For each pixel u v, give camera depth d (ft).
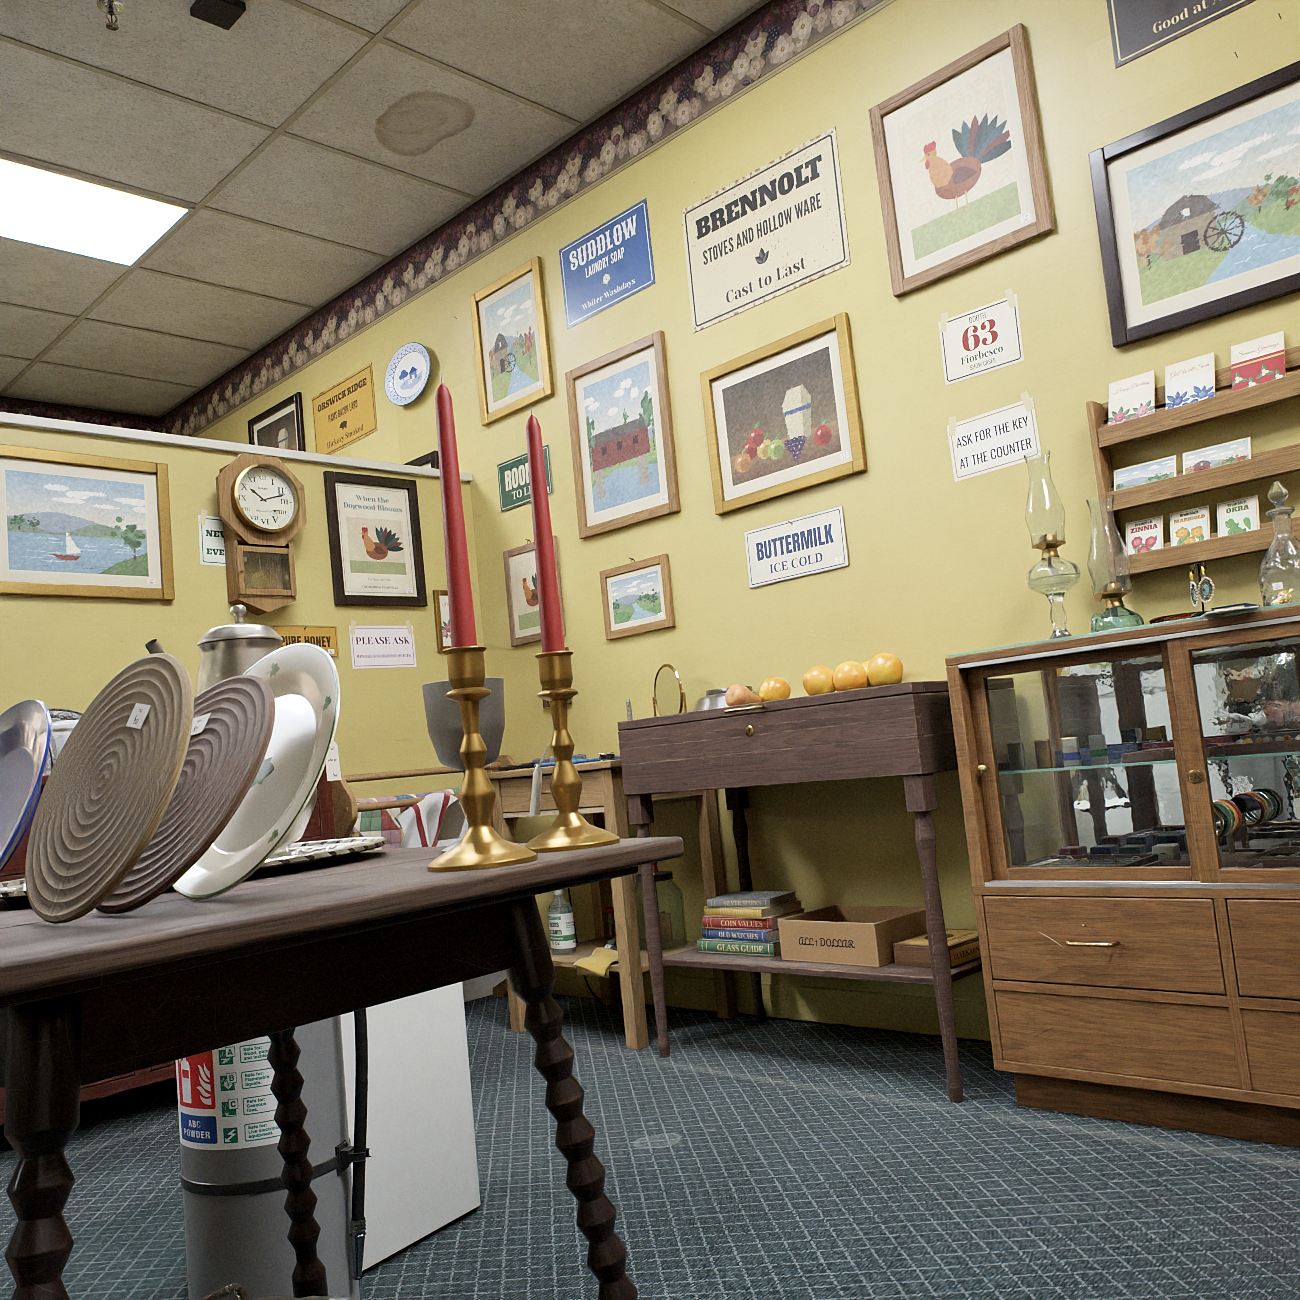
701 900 11.862
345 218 14.608
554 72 11.990
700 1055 10.043
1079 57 8.992
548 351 13.445
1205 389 8.243
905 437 10.119
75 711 10.901
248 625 3.705
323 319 17.119
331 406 16.966
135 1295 6.224
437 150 13.243
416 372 15.328
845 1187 6.747
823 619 10.754
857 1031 10.333
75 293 15.956
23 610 10.724
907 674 10.121
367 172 13.572
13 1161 8.919
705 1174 7.180
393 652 13.482
